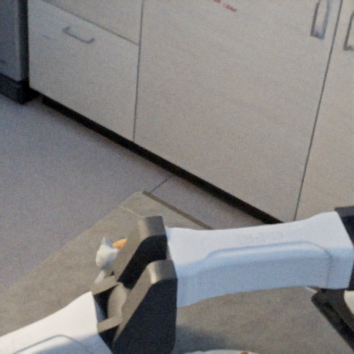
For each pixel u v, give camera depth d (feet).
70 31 9.334
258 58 7.984
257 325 4.097
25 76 10.259
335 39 7.400
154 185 9.539
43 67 9.876
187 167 9.205
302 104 7.921
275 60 7.879
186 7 8.221
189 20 8.271
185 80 8.654
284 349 3.999
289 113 8.058
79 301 3.071
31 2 9.498
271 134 8.304
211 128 8.739
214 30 8.144
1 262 8.470
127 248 3.014
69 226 8.934
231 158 8.761
